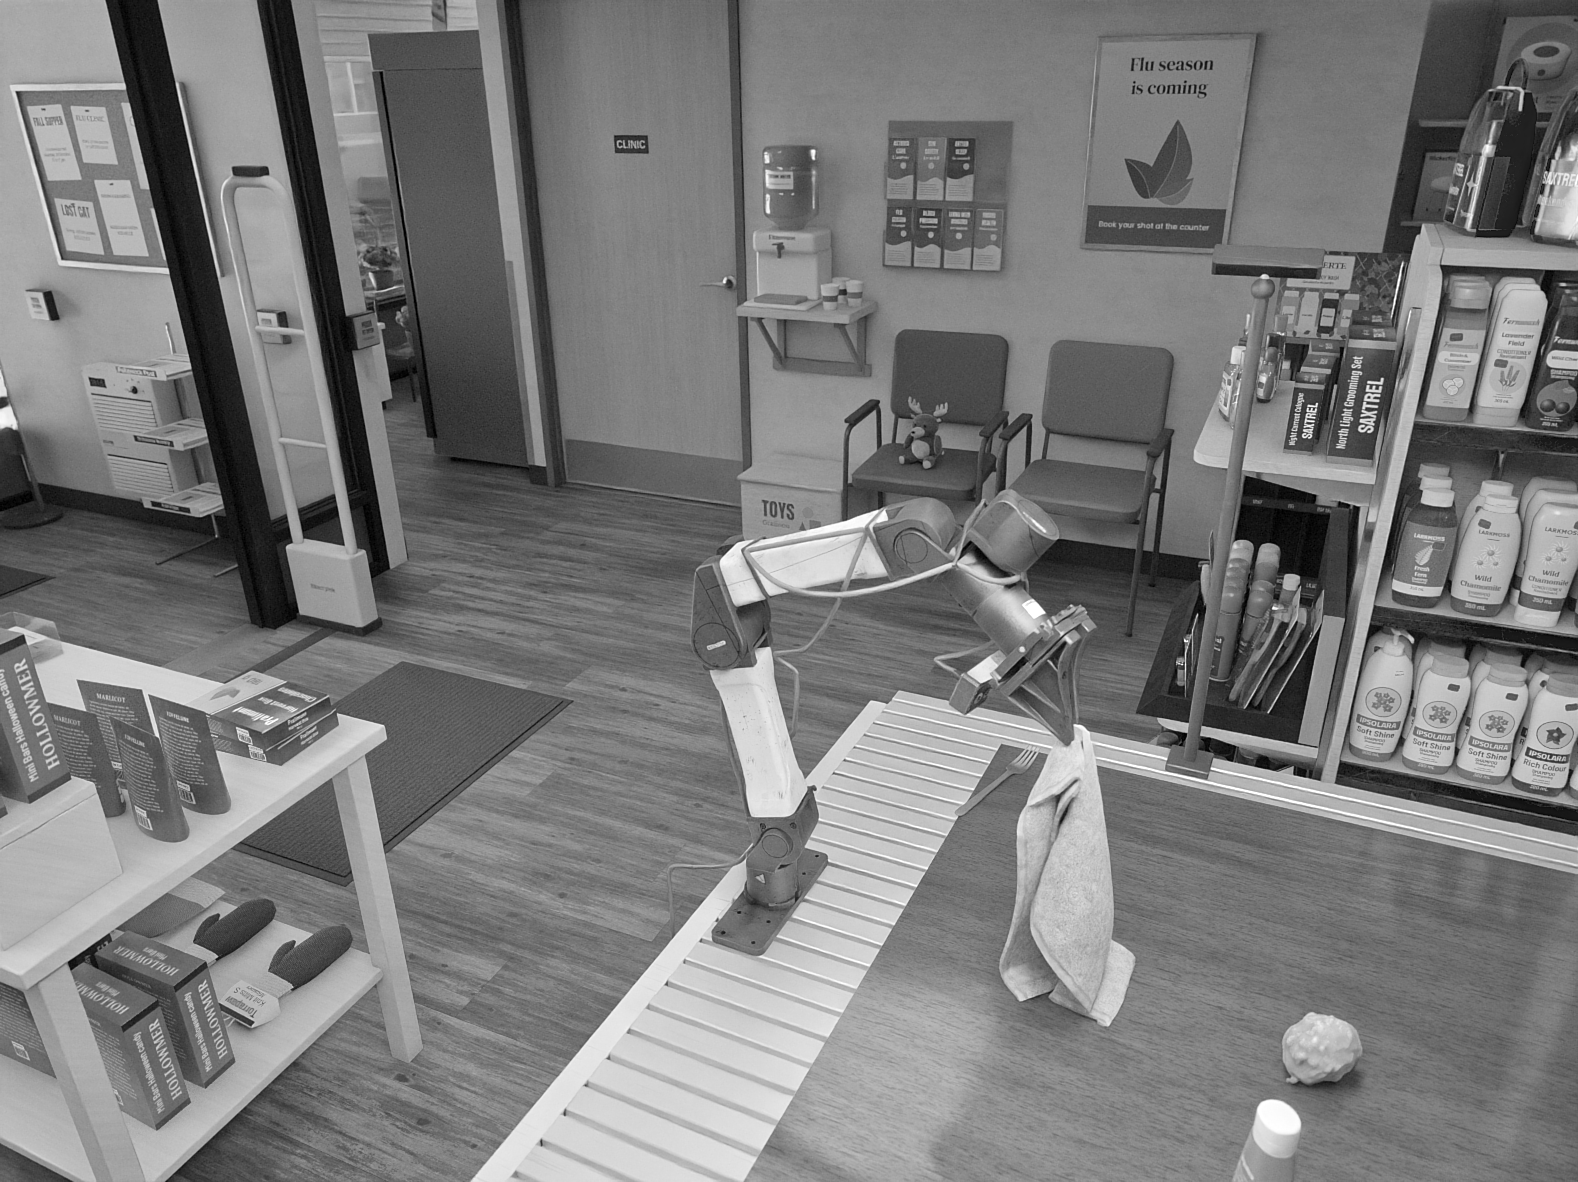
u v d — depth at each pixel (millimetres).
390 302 7369
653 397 5186
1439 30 5766
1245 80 3692
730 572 1226
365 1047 2368
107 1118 1692
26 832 1538
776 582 1142
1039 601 4277
